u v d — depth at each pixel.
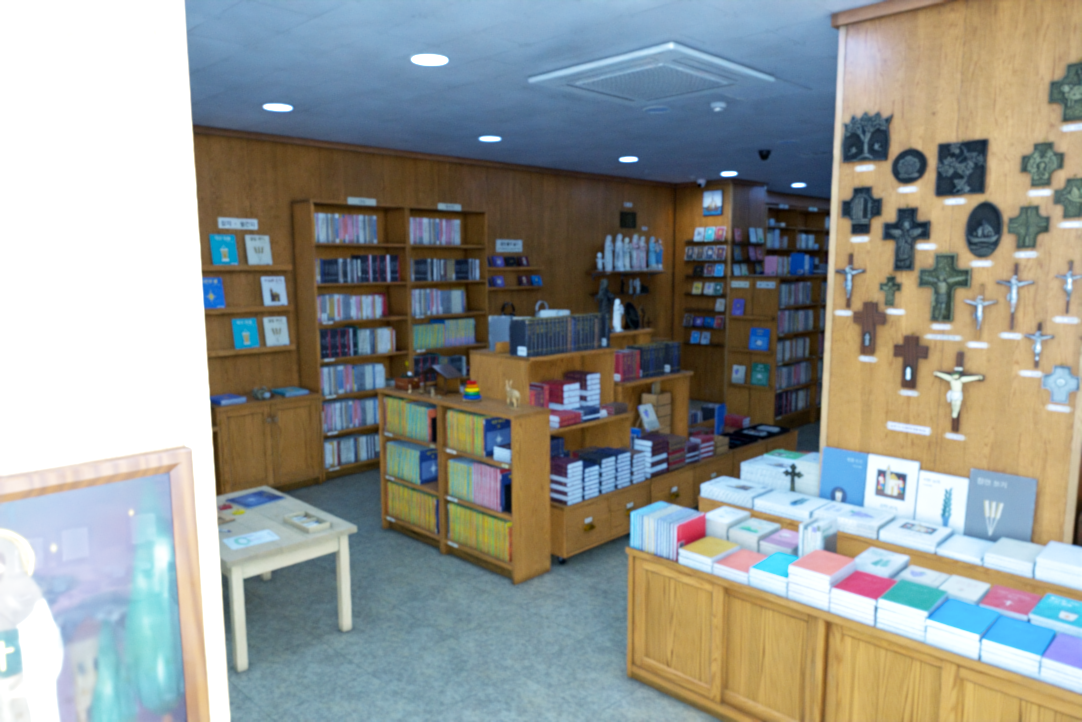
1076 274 2.628
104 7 0.704
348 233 6.169
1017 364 2.780
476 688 3.175
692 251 9.610
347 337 6.254
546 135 6.020
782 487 3.516
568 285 8.485
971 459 2.921
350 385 6.316
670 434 5.228
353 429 6.349
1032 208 2.694
